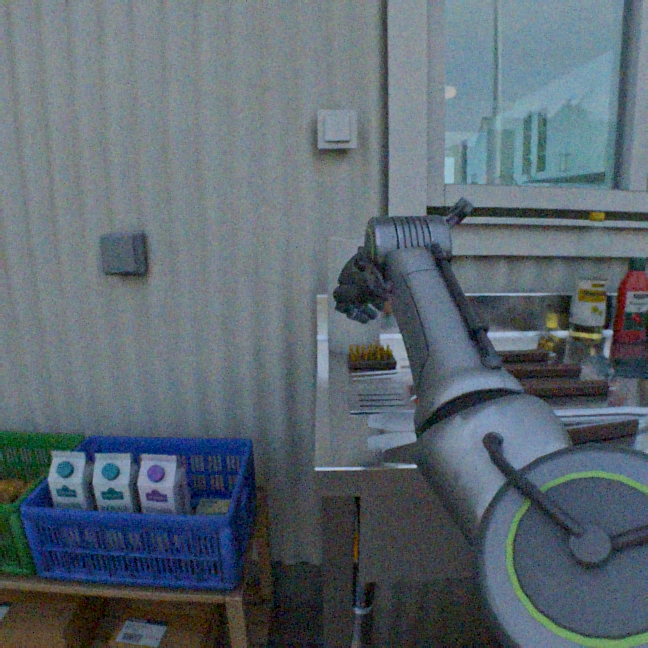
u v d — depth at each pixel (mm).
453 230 1037
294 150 1031
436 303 339
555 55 3494
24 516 757
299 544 1286
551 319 1055
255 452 1196
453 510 238
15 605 1003
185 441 1034
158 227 1068
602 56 3402
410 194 1019
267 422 1194
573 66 3739
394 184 1014
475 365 282
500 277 1084
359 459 542
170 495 790
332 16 950
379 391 742
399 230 421
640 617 142
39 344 1147
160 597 788
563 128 3473
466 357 289
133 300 1109
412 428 608
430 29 960
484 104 5206
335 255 914
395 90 964
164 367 1143
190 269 1090
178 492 812
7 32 957
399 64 950
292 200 1061
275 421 1186
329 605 591
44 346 1136
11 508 761
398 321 384
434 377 290
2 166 1020
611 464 183
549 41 3055
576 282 969
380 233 419
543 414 237
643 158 1023
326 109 1010
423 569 578
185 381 1157
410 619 1038
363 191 1052
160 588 799
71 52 965
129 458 814
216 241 1069
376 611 1067
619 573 153
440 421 266
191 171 1042
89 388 1165
